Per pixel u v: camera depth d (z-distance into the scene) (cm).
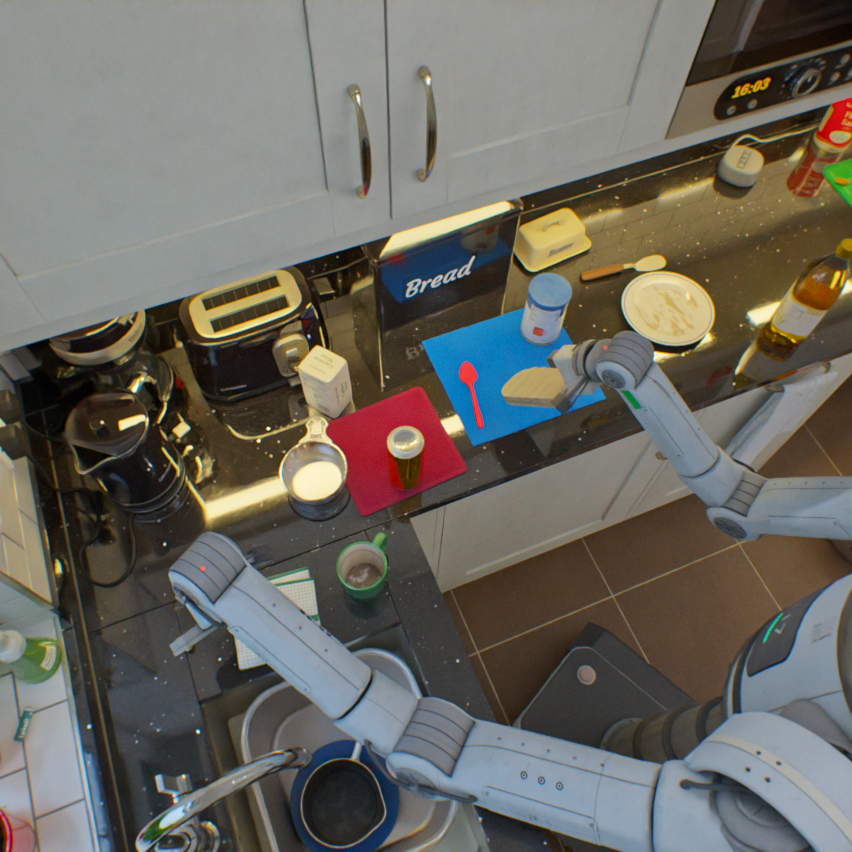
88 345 123.0
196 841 105.5
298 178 99.7
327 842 129.3
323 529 140.0
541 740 88.2
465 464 146.0
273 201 101.4
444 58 91.8
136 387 130.7
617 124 113.5
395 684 96.6
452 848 134.8
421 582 135.3
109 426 124.6
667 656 218.3
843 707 75.8
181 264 103.5
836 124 182.2
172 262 102.6
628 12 97.6
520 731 91.1
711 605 225.5
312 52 84.4
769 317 163.8
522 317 163.1
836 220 177.4
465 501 155.3
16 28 71.4
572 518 200.9
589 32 97.9
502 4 89.4
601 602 225.8
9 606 116.7
